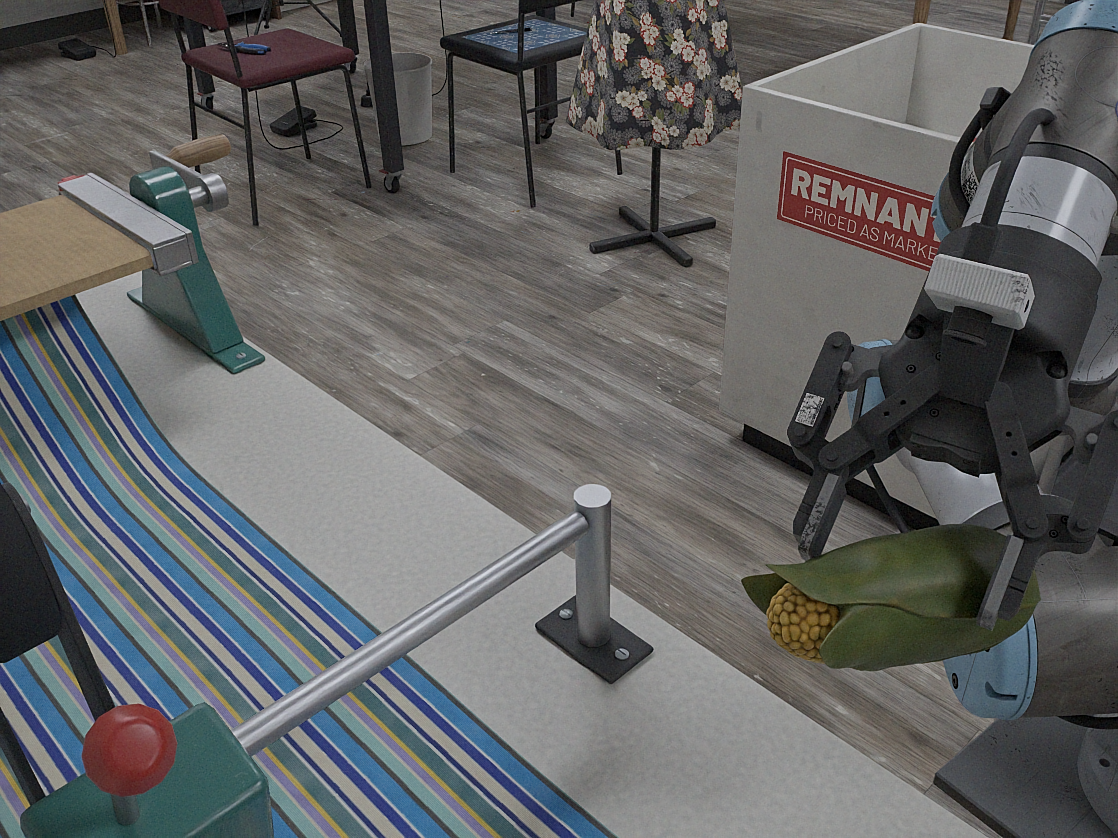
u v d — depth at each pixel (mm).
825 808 576
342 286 2976
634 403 2455
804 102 1805
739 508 2133
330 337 2740
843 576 442
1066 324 454
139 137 4050
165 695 650
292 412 908
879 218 1791
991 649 541
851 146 1773
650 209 3128
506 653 675
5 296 812
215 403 923
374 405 2473
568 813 576
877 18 5260
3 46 5166
